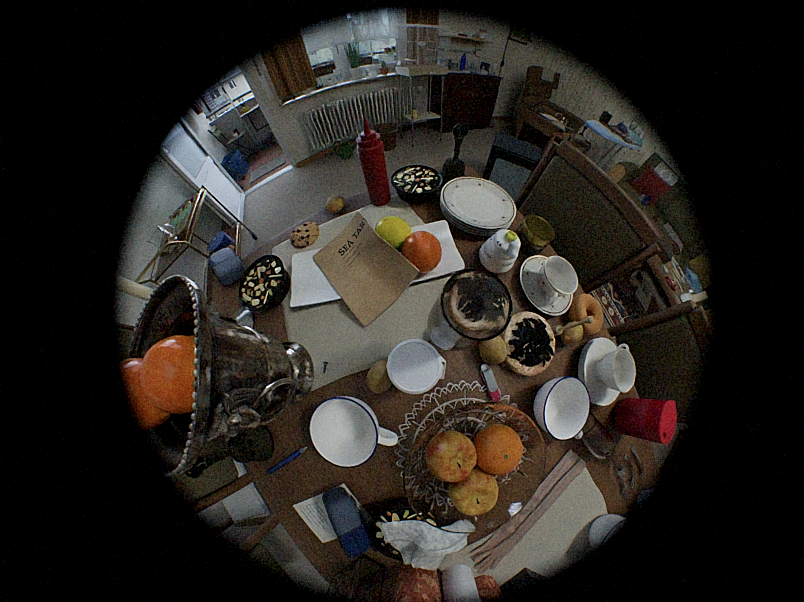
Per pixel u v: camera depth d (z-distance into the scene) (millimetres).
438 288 353
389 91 1303
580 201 316
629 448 226
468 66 1215
